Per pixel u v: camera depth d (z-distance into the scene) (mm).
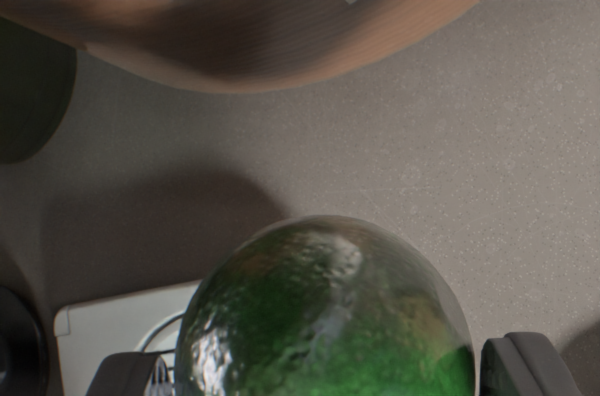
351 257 107
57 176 241
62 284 243
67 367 218
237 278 102
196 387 97
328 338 97
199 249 236
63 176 241
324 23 161
